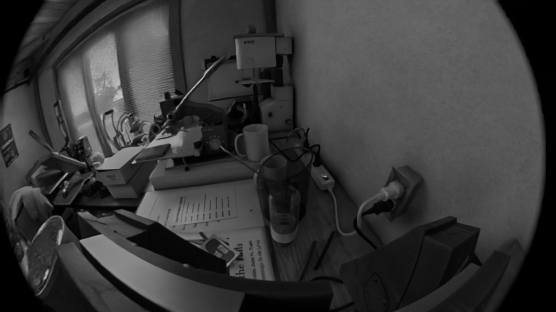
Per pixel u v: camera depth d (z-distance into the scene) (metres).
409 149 0.235
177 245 0.054
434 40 0.112
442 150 0.159
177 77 1.026
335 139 0.525
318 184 0.518
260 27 0.974
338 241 0.339
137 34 0.747
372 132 0.340
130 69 0.890
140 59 0.871
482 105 0.068
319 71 0.537
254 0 0.837
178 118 0.522
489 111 0.058
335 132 0.518
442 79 0.129
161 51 0.897
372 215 0.360
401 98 0.231
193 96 1.153
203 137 0.551
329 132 0.560
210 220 0.415
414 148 0.222
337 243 0.335
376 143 0.331
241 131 0.824
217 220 0.418
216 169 0.543
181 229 0.381
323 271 0.277
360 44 0.294
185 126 1.245
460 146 0.121
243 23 0.933
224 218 0.423
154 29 0.782
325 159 0.623
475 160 0.094
